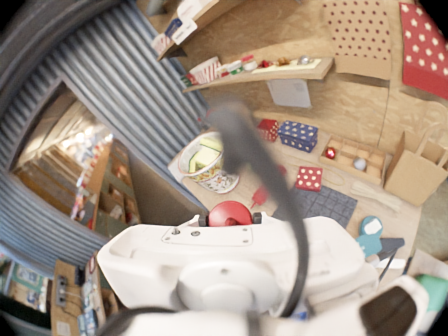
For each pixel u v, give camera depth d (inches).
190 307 2.86
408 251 6.73
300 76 13.11
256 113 35.31
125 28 24.49
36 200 23.81
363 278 2.02
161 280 2.41
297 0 8.17
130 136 39.28
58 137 80.58
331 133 22.48
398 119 9.96
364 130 16.17
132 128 39.13
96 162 92.50
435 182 4.83
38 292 43.46
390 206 10.68
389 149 13.77
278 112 29.39
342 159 18.64
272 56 18.98
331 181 18.09
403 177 8.99
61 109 50.80
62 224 31.53
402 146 8.29
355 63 9.81
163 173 50.58
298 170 22.14
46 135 51.48
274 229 4.44
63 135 89.32
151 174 127.21
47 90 18.46
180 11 14.59
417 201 7.90
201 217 6.68
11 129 13.32
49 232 28.40
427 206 9.57
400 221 9.23
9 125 12.38
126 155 211.49
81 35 17.66
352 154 17.10
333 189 17.14
